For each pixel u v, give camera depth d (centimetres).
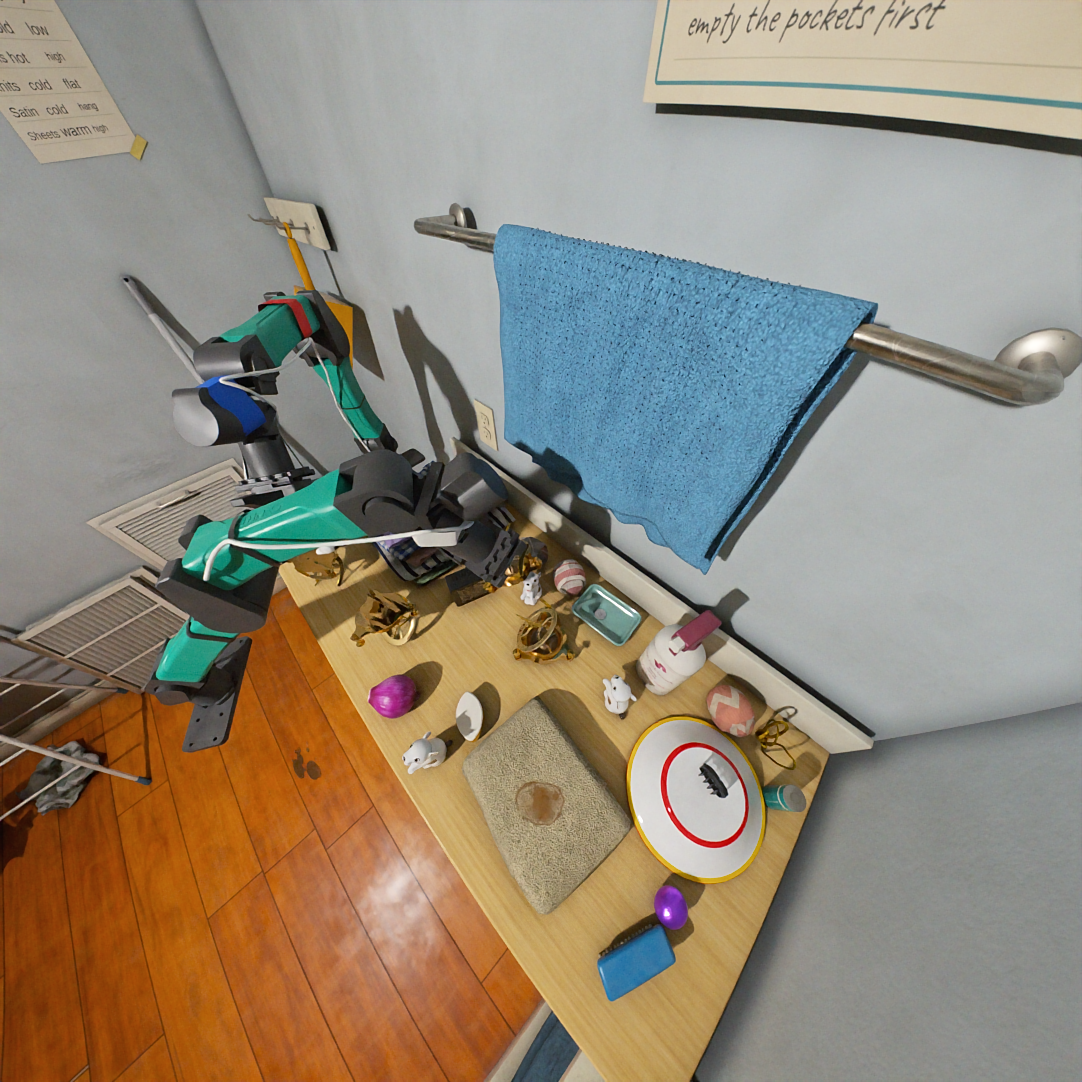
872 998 26.0
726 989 36.0
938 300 22.0
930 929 26.2
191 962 85.3
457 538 39.6
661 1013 34.8
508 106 34.5
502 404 69.3
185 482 115.4
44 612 103.0
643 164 29.6
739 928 39.5
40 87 57.2
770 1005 33.1
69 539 99.3
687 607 59.5
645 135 28.2
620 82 27.1
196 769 117.2
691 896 41.5
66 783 106.9
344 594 69.2
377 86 44.6
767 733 52.0
